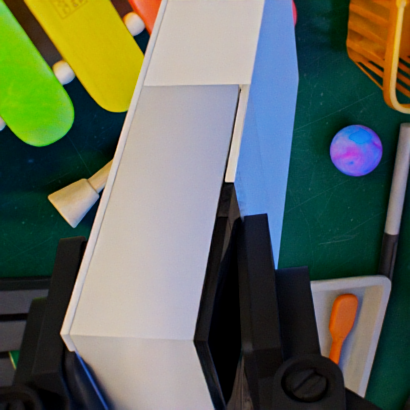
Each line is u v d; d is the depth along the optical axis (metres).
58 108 0.432
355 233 0.631
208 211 0.162
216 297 0.150
